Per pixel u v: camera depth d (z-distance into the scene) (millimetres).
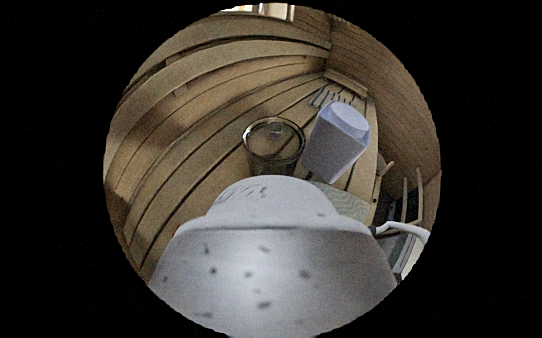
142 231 170
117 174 120
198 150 312
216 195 255
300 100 479
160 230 199
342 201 239
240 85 407
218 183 269
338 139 182
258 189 53
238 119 378
